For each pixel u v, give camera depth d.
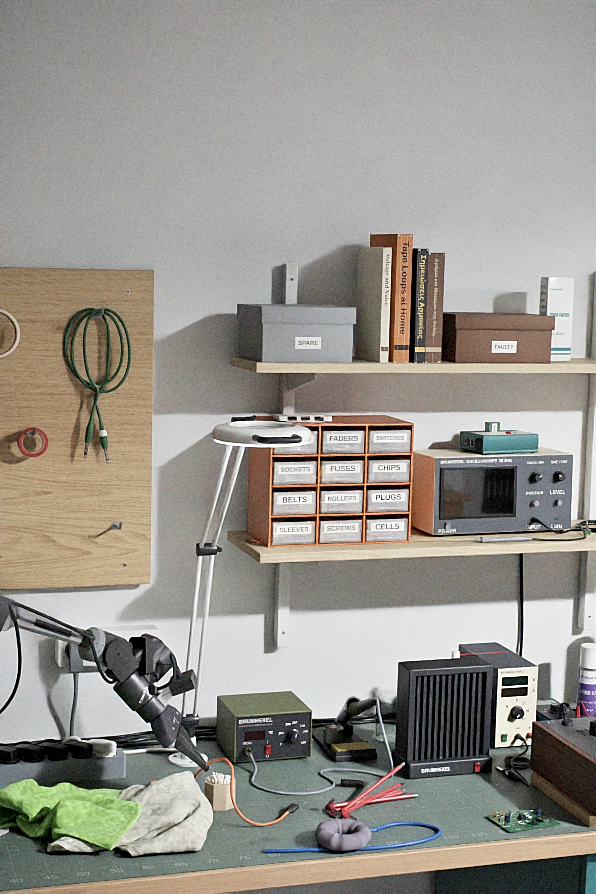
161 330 2.848
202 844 2.353
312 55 2.870
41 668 2.861
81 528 2.819
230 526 2.939
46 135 2.738
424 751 2.720
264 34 2.836
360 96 2.909
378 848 2.368
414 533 2.926
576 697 3.224
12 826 2.414
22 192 2.738
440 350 2.828
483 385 3.065
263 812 2.517
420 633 3.093
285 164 2.881
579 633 3.207
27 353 2.748
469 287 3.029
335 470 2.759
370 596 3.048
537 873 2.667
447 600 3.102
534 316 2.856
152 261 2.826
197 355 2.876
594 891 2.511
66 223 2.769
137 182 2.799
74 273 2.755
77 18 2.728
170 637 2.931
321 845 2.358
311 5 2.857
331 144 2.903
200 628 2.947
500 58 2.986
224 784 2.517
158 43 2.778
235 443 2.205
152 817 2.377
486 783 2.685
